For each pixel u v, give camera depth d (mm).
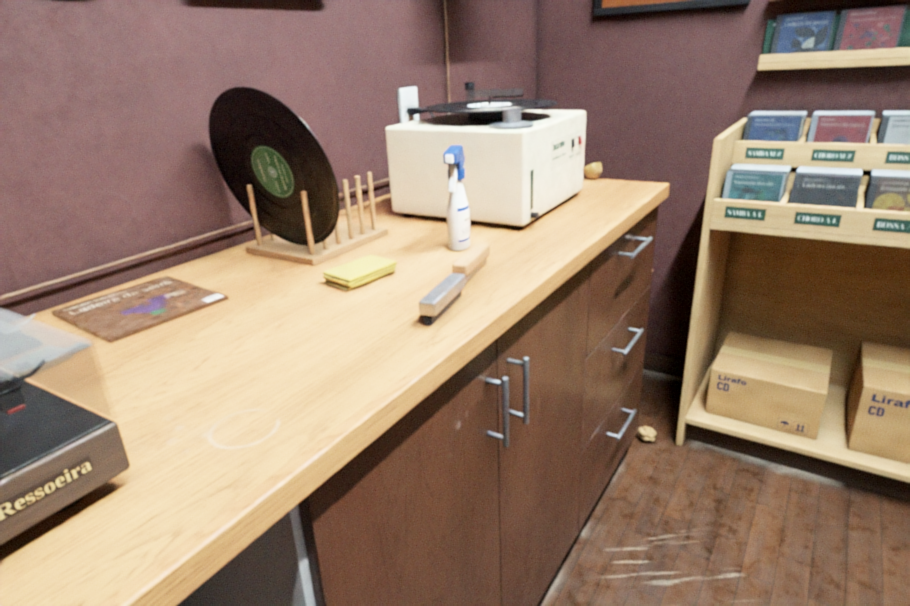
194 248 1154
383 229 1248
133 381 730
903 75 1692
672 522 1651
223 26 1126
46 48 896
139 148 1033
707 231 1671
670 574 1494
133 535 495
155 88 1039
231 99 1033
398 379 705
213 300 943
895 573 1480
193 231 1146
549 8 2123
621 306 1476
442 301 841
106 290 1023
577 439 1361
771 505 1697
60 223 951
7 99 867
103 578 456
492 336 855
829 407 1933
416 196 1333
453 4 1719
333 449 598
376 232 1229
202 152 1133
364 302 926
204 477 557
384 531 742
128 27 986
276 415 647
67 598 442
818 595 1428
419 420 765
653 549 1567
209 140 1141
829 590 1440
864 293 1912
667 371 2360
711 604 1414
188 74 1084
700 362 1981
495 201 1238
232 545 508
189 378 730
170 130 1074
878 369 1728
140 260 1069
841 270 1922
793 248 1971
